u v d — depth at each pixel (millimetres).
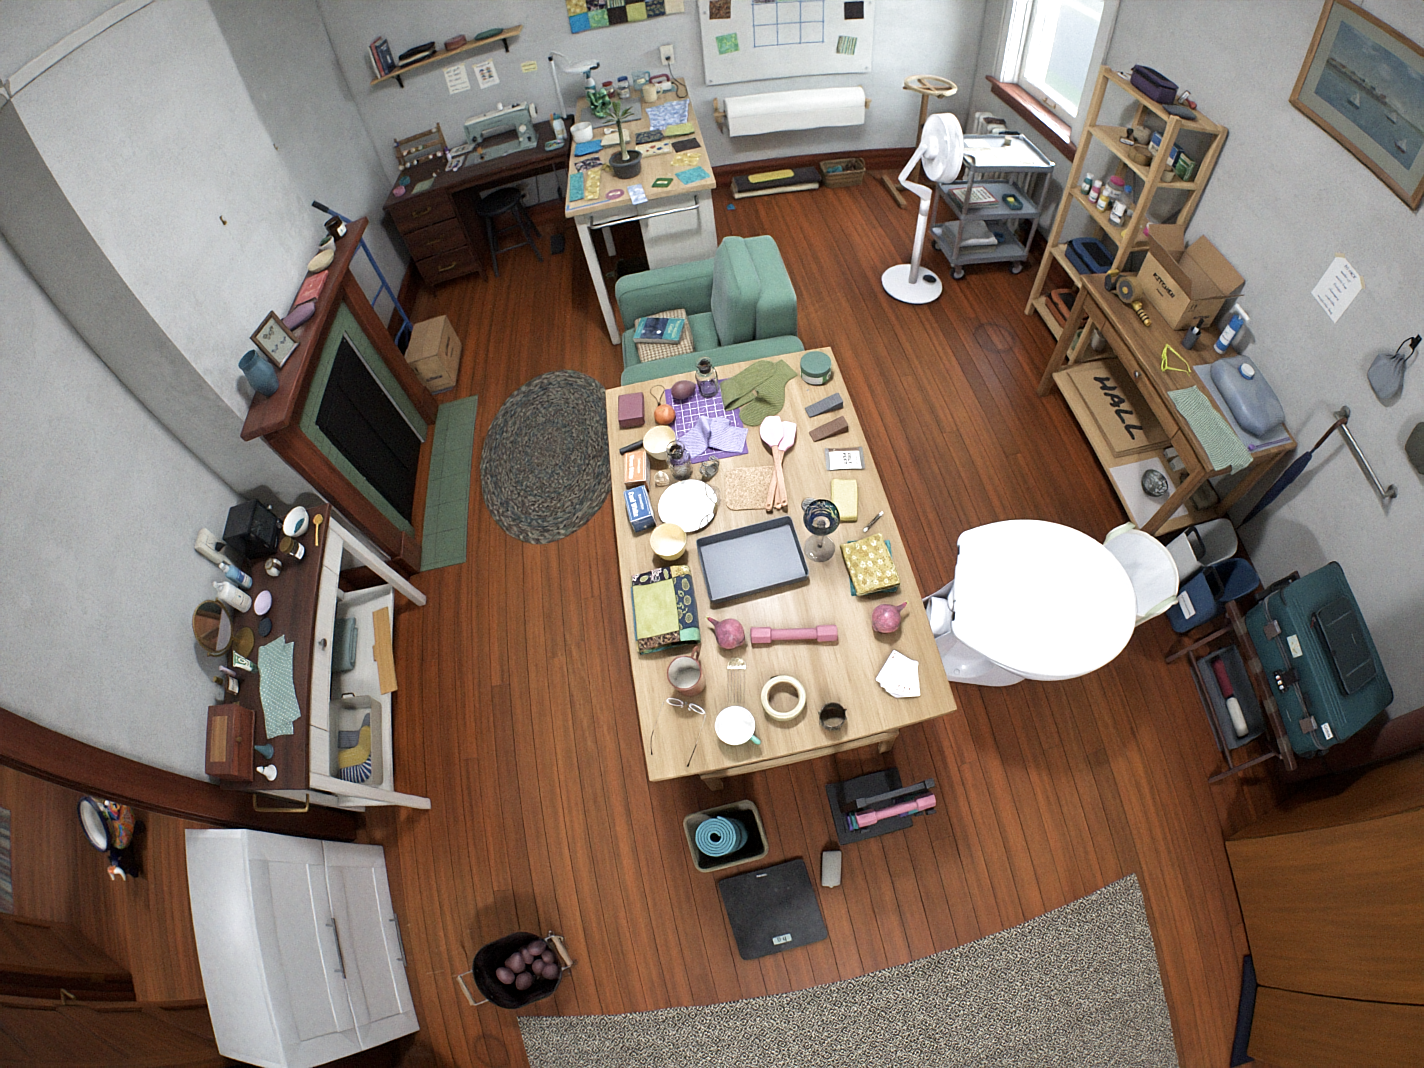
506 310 3219
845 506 1635
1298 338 1662
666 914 1730
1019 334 3022
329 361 1913
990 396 2803
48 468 746
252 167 1347
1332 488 1633
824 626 1455
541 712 2091
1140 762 1924
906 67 3222
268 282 1514
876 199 3685
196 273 1133
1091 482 2551
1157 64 1844
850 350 2959
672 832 1879
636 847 1853
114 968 1076
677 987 1594
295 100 1874
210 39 949
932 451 2645
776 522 1618
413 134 2802
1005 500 2513
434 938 1618
